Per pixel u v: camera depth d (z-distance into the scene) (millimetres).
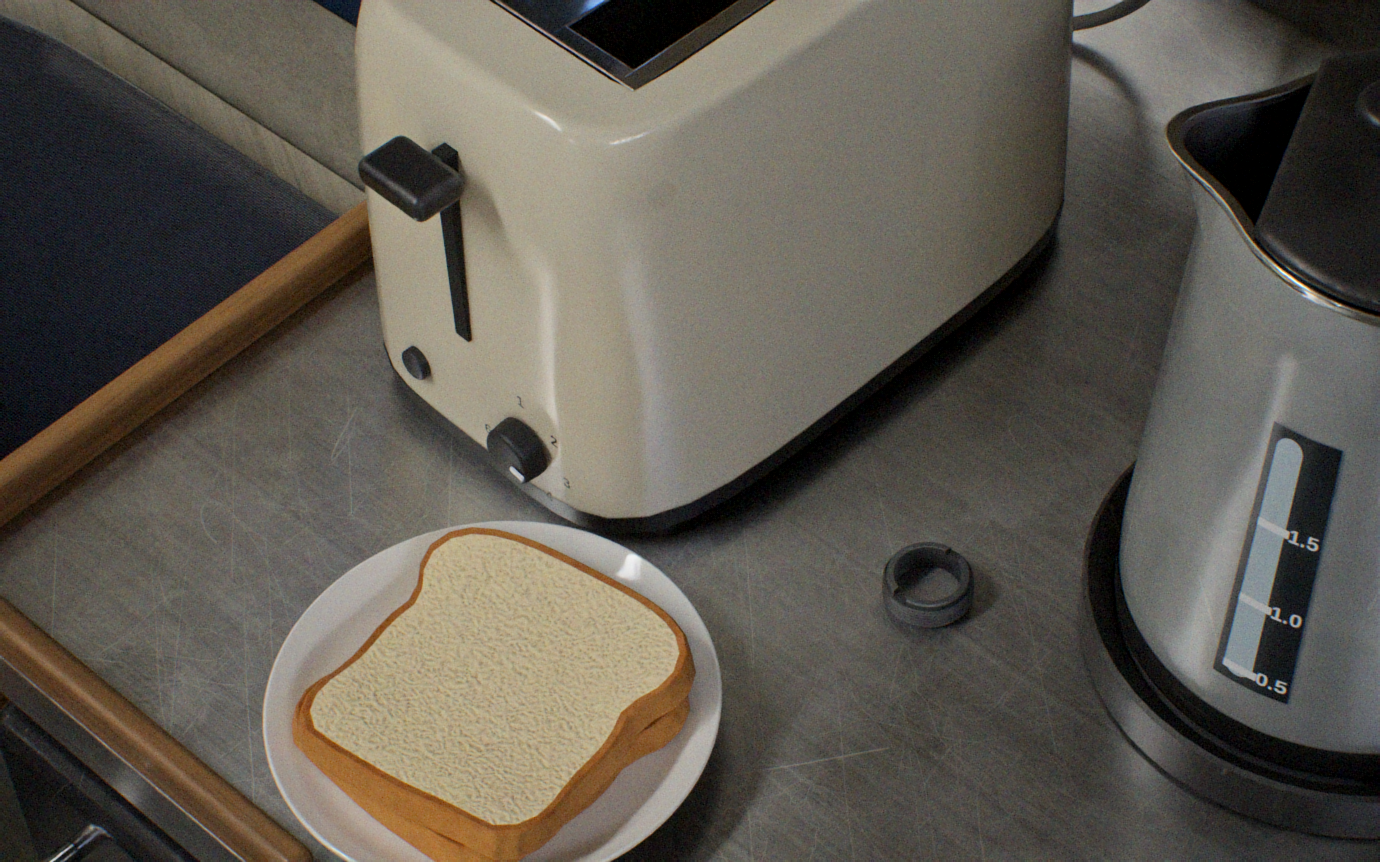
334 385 1115
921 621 1021
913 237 1051
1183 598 941
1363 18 1209
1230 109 889
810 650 1018
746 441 1043
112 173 1862
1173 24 1242
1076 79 1220
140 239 1819
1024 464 1074
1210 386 890
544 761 949
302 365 1123
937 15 990
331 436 1097
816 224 999
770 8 961
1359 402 845
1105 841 959
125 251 1812
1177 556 936
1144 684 981
